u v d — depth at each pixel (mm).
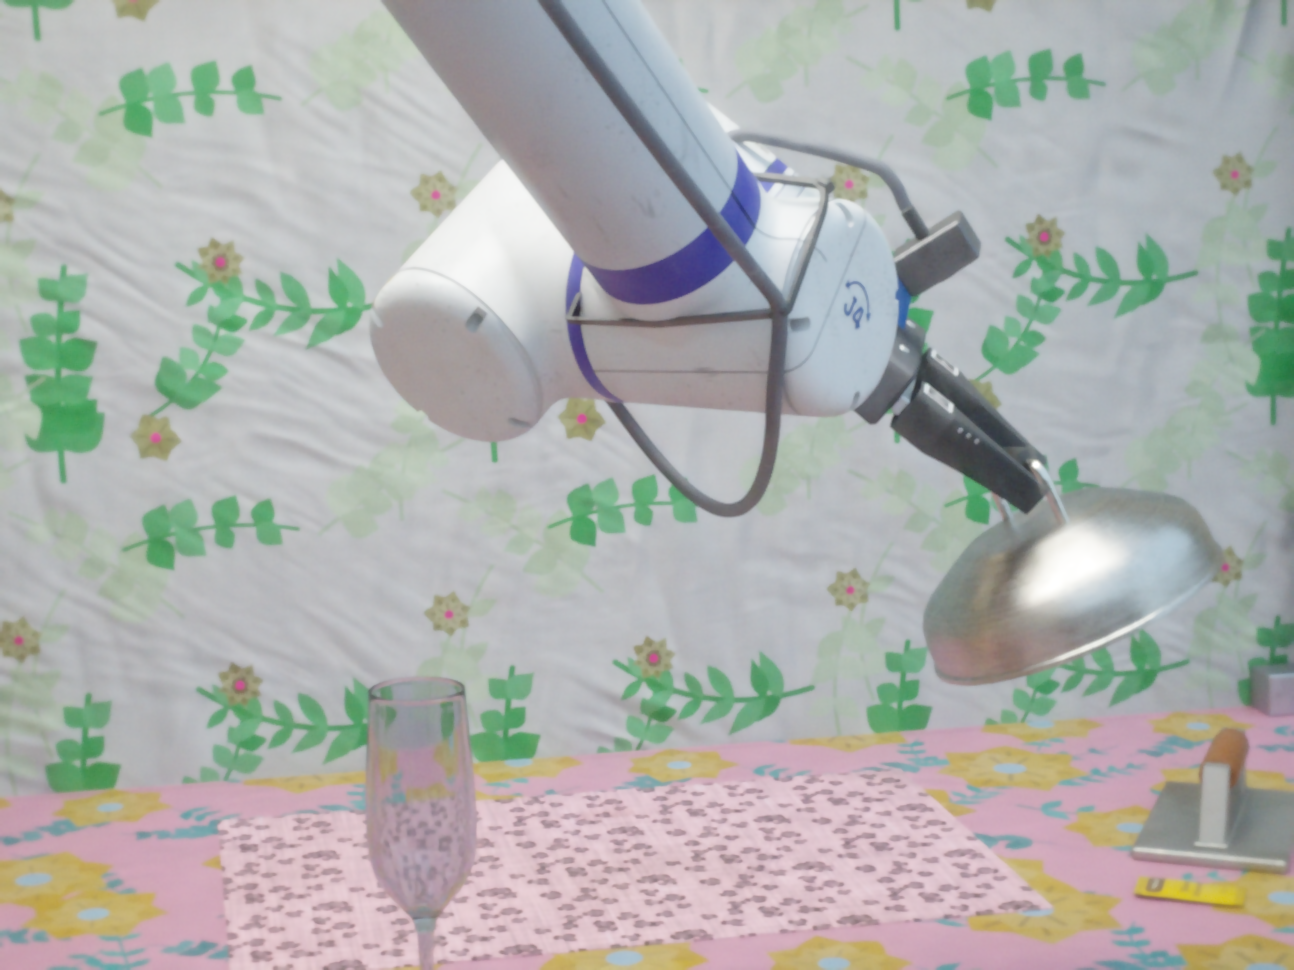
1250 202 1934
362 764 1858
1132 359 1935
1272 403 1966
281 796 1795
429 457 1830
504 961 1445
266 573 1818
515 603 1862
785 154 1849
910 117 1864
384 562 1836
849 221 1057
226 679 1825
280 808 1764
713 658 1902
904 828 1687
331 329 1799
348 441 1815
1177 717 1974
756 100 1837
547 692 1879
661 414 1862
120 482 1785
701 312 1041
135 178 1752
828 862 1616
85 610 1795
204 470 1796
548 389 1123
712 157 1003
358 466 1820
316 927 1506
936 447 1200
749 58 1831
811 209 1045
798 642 1915
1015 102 1880
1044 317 1913
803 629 1914
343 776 1845
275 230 1779
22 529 1776
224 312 1781
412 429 1824
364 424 1815
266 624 1825
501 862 1628
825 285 1040
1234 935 1468
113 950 1476
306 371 1800
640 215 992
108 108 1740
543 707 1880
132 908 1552
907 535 1919
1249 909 1514
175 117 1751
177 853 1663
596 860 1628
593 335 1089
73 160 1741
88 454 1777
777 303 1007
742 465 1882
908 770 1835
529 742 1882
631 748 1900
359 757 1856
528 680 1874
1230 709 1997
